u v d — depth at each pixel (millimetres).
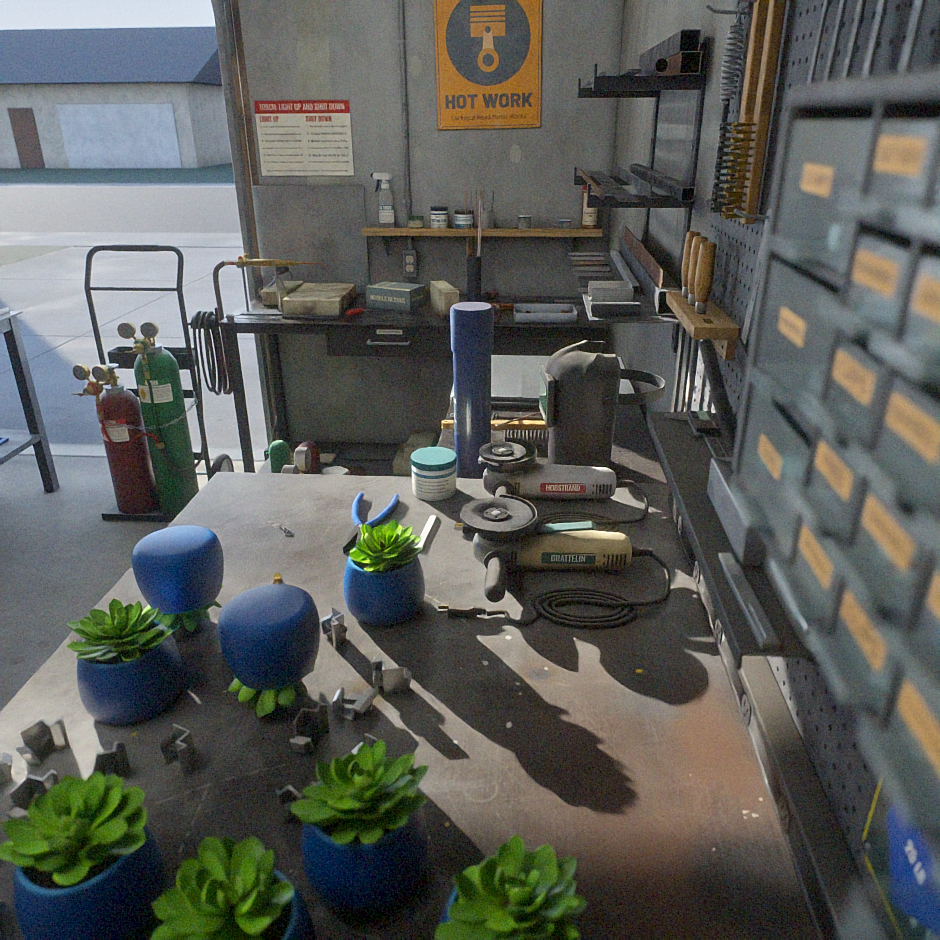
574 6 2956
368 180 3277
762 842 774
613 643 1069
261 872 627
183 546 1049
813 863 695
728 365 1186
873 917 646
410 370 3615
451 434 1915
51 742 888
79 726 928
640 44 2439
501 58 3043
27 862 648
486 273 3402
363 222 3336
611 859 757
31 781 807
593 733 912
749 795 828
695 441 1043
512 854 620
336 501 1472
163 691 931
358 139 3212
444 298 2953
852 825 704
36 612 2780
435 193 3278
